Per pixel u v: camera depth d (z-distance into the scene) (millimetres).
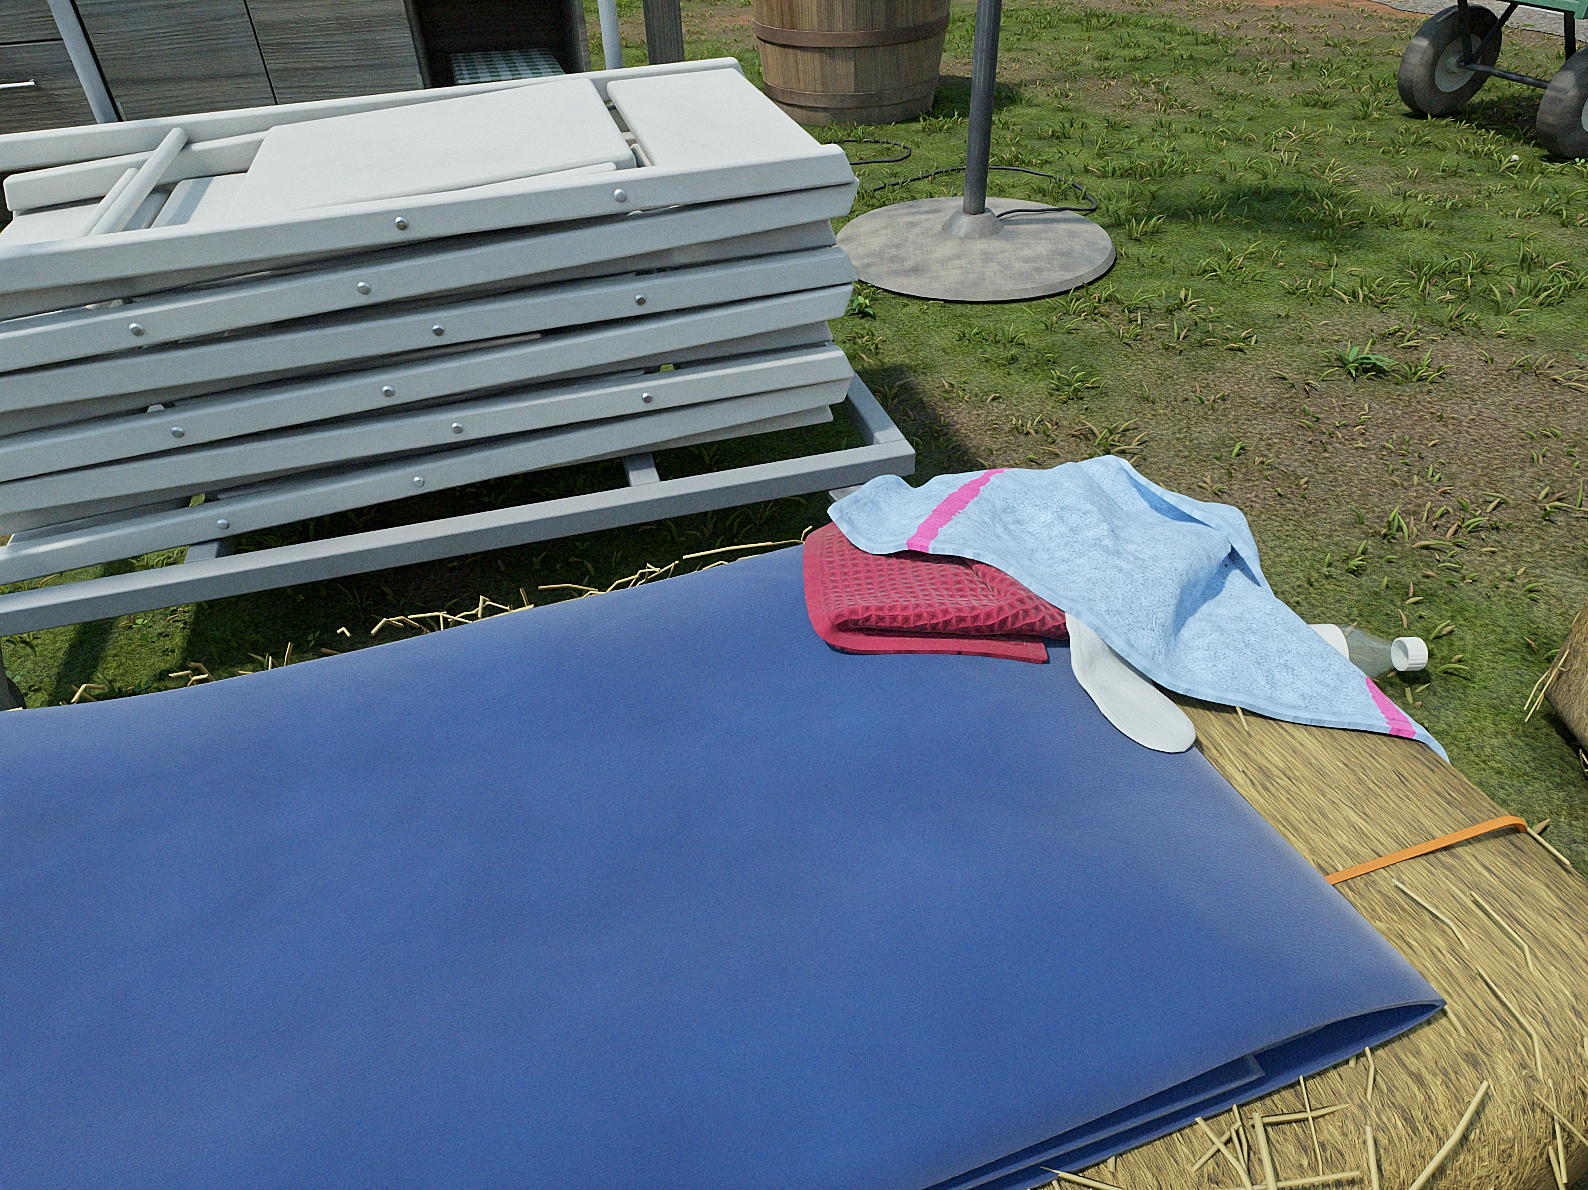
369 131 1106
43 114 2265
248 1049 366
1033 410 1514
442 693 506
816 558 576
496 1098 342
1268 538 1241
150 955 399
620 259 993
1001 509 616
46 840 438
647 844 434
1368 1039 379
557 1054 354
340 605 1205
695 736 483
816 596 541
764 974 375
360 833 444
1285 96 2894
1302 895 404
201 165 1176
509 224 916
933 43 2767
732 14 4292
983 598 528
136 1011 380
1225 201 2198
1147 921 376
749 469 1100
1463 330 1652
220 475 990
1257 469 1364
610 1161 326
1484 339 1643
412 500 1381
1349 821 466
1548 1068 383
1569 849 874
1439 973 406
